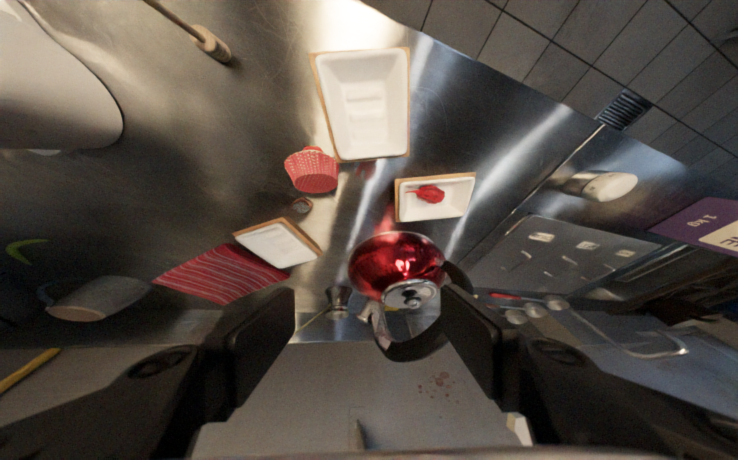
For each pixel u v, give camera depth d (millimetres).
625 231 443
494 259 453
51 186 239
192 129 214
